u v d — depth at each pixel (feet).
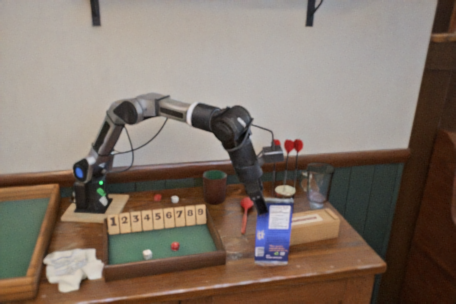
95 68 3.998
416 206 5.573
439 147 5.117
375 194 5.299
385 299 6.112
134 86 4.141
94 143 3.695
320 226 3.662
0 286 2.855
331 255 3.520
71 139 4.202
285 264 3.392
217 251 3.306
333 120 4.770
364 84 4.684
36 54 3.841
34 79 3.917
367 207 5.360
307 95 4.583
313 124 4.733
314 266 3.378
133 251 3.451
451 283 5.065
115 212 4.004
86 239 3.643
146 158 4.451
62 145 4.205
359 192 5.233
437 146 5.149
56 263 3.310
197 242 3.591
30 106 3.999
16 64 3.836
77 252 3.335
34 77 3.910
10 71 3.847
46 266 3.293
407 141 5.101
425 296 5.541
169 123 4.362
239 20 4.123
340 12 4.314
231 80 4.333
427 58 4.733
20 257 3.297
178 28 4.026
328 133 4.819
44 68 3.900
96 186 3.920
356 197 5.252
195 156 4.566
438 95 4.996
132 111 3.223
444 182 5.072
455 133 4.978
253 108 4.503
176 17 3.984
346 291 3.515
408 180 5.379
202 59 4.187
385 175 5.221
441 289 5.239
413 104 4.922
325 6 4.257
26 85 3.921
